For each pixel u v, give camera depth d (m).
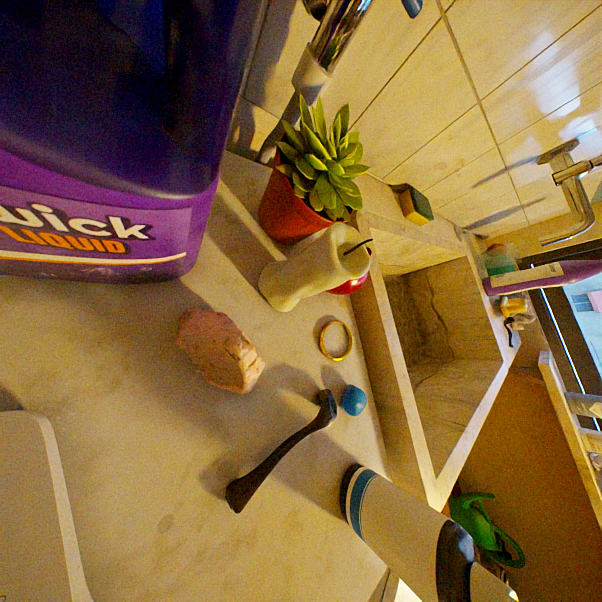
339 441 0.221
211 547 0.137
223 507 0.146
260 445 0.172
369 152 0.321
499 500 1.023
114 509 0.116
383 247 0.443
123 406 0.129
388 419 0.280
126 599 0.111
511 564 0.878
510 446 0.978
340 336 0.264
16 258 0.090
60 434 0.111
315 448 0.202
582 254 0.823
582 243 0.794
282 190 0.167
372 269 0.298
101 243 0.084
